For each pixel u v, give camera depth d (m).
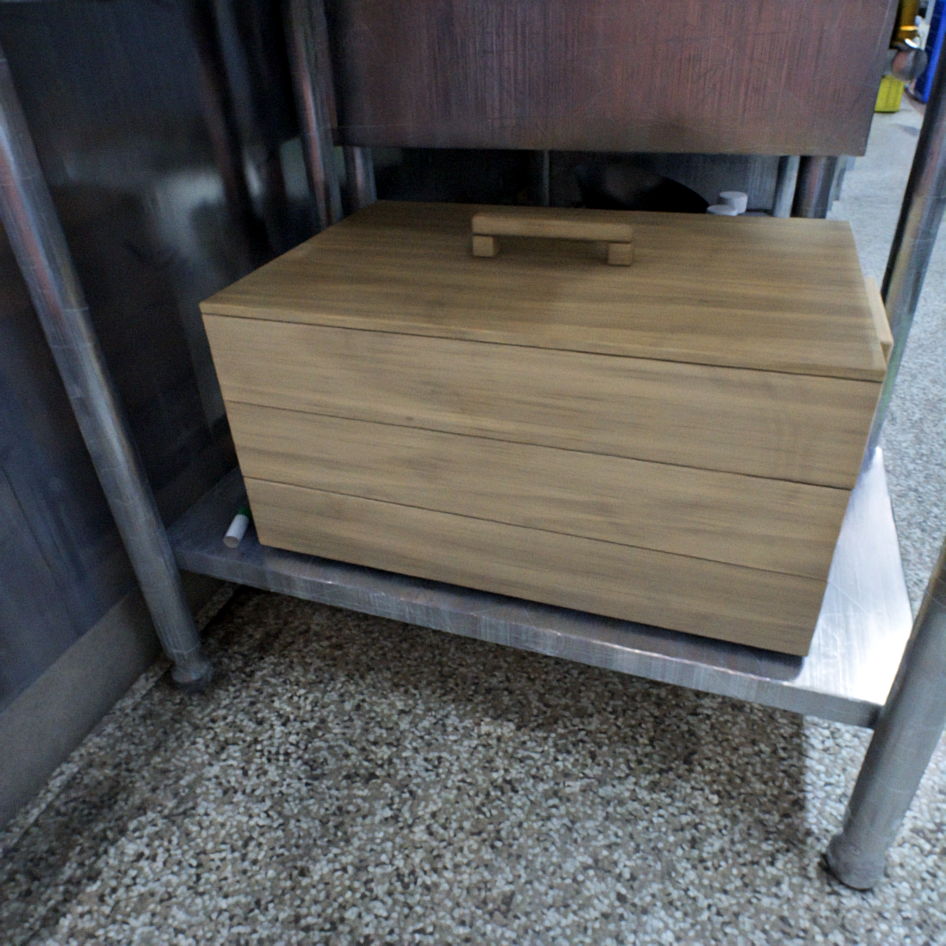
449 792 0.691
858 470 0.486
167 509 0.833
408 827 0.664
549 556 0.613
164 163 0.756
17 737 0.681
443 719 0.760
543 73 0.816
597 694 0.777
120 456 0.648
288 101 0.937
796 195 0.822
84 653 0.742
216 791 0.703
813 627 0.562
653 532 0.565
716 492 0.529
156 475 0.809
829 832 0.643
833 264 0.606
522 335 0.516
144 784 0.713
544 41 0.799
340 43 0.872
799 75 0.739
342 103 0.908
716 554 0.556
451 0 0.809
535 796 0.684
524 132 0.855
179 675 0.792
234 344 0.607
